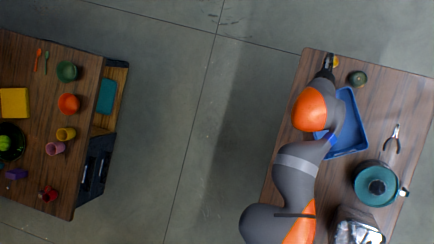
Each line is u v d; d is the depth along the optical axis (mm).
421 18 2312
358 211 1745
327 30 2442
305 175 1177
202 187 2742
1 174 2464
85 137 2297
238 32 2573
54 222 3059
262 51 2549
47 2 2878
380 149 1732
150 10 2699
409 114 1690
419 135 1689
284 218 1150
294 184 1168
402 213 2448
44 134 2360
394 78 1689
